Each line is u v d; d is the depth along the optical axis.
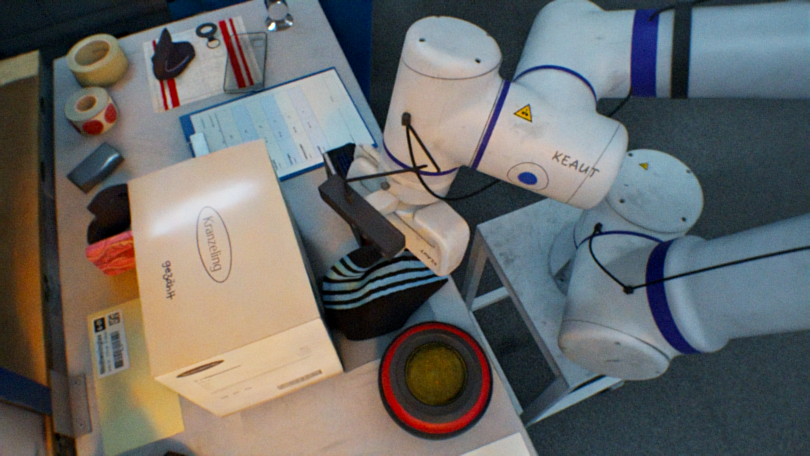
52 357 0.769
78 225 0.871
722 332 0.619
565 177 0.520
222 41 1.093
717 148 2.016
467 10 2.435
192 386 0.574
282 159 0.932
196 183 0.635
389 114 0.568
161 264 0.581
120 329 0.775
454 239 0.636
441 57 0.480
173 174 0.643
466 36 0.512
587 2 0.603
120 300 0.802
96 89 0.970
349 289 0.805
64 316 0.788
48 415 0.696
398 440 0.697
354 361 0.750
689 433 1.486
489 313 1.683
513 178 0.546
